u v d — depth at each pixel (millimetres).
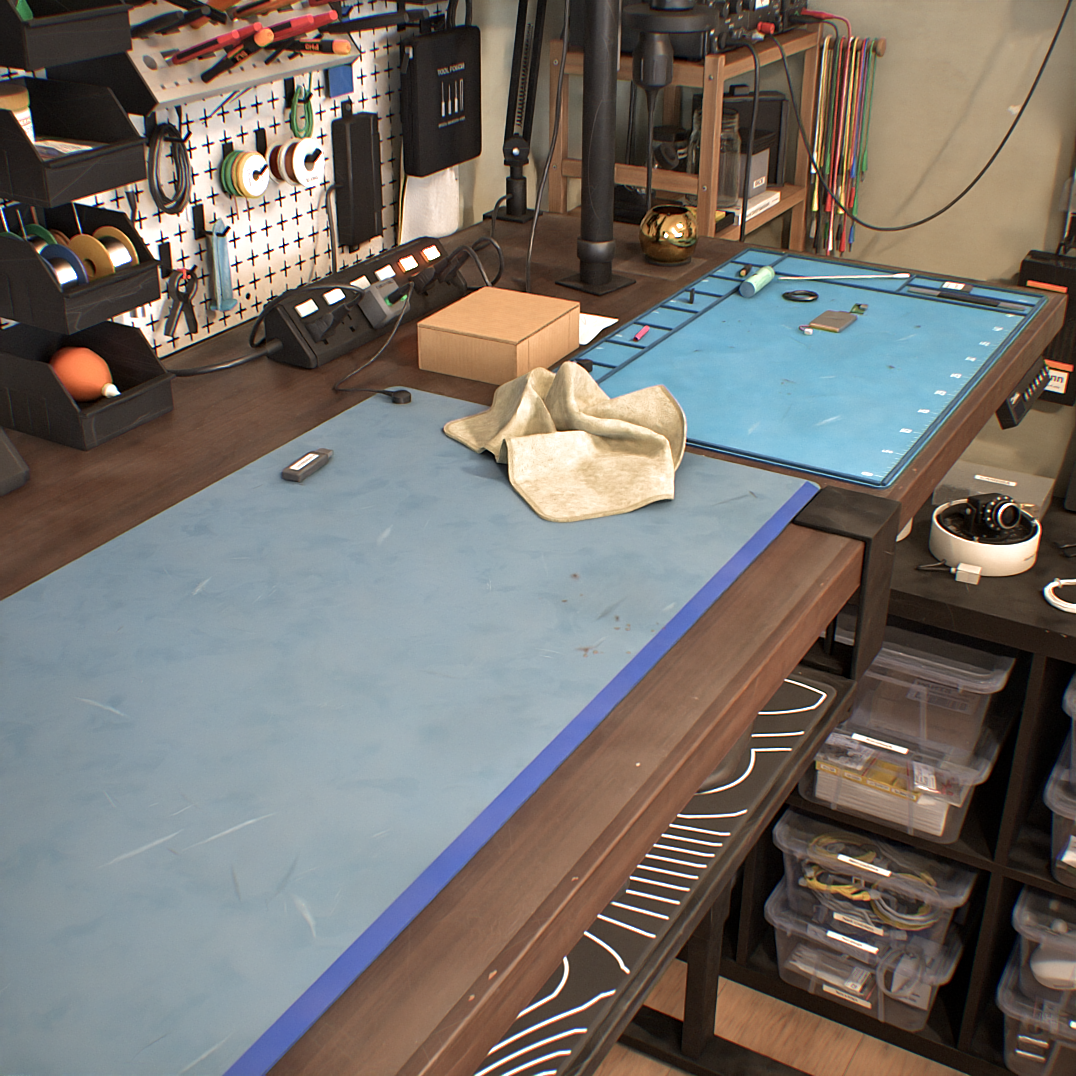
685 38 1759
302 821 770
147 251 1212
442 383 1333
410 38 1577
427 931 700
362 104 1646
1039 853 1985
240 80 1256
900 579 1900
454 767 813
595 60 1470
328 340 1375
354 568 1017
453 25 1684
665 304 1527
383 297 1406
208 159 1423
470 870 739
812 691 1086
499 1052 777
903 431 1232
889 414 1265
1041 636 1797
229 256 1483
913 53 1994
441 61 1608
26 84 1206
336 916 706
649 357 1387
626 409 1184
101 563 1022
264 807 781
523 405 1183
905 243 2107
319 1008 652
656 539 1057
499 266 1502
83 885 725
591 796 793
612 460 1150
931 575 1910
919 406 1281
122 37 1123
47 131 1215
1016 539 1932
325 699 872
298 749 827
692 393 1306
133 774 806
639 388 1316
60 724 848
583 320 1484
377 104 1637
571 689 883
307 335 1359
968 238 2058
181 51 1179
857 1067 2149
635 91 2223
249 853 747
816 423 1246
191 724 849
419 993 664
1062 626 1795
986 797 2095
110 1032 639
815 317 1492
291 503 1107
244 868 737
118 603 973
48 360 1302
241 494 1121
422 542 1052
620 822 774
